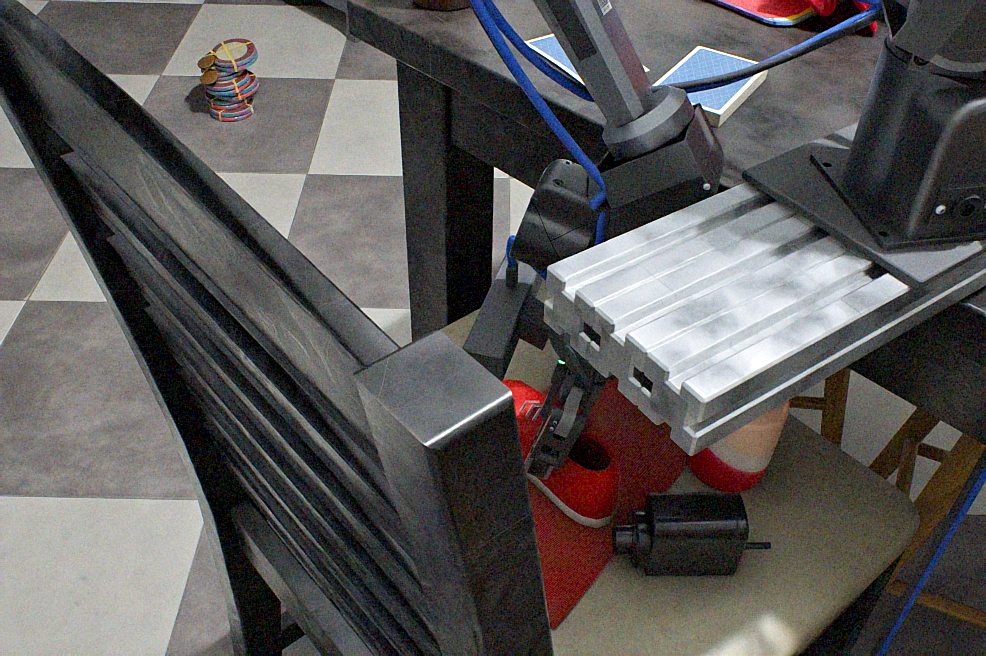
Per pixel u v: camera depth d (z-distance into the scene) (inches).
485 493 10.33
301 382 13.91
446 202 37.00
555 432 26.43
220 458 29.89
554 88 28.70
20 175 77.78
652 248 20.36
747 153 26.06
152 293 22.40
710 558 27.84
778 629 27.52
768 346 17.81
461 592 11.50
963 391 24.10
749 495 30.99
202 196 12.78
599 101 21.58
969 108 17.87
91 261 24.19
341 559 22.54
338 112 86.49
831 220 20.53
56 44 15.64
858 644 47.28
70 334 63.42
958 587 49.85
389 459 10.61
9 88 20.24
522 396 32.26
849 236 20.12
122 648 46.43
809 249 20.12
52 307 65.45
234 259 12.79
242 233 12.16
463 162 36.46
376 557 17.79
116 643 46.63
